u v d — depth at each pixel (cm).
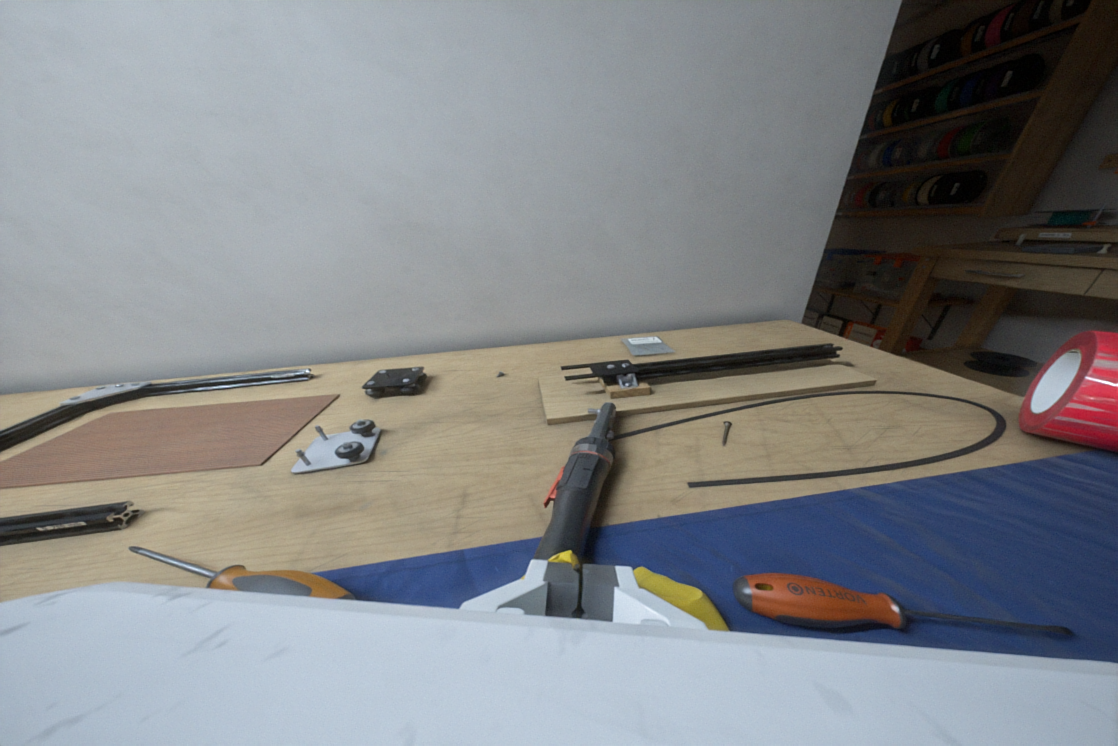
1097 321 150.1
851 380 42.6
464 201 52.6
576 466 27.7
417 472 32.4
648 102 49.3
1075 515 24.2
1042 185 157.6
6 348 54.1
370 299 58.3
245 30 39.9
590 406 40.2
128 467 35.2
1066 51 130.6
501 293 61.1
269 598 6.5
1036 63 148.3
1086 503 25.0
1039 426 30.0
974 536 23.1
